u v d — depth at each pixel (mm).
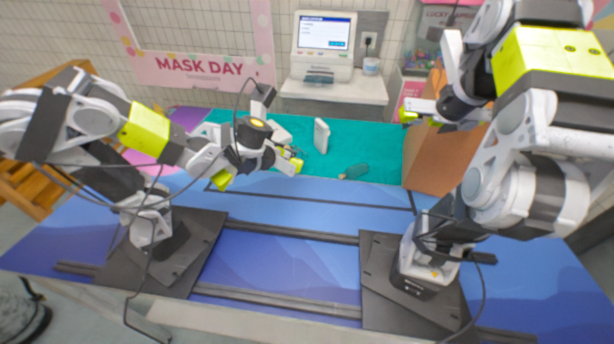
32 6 1492
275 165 520
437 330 401
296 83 1226
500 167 194
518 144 177
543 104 169
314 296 461
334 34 1181
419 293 412
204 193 659
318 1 1264
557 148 161
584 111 170
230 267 501
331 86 1206
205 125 418
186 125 929
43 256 509
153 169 729
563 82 173
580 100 176
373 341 912
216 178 430
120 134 306
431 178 633
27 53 1727
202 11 1375
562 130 160
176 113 1000
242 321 953
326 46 1194
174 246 483
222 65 1236
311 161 775
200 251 490
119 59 1657
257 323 949
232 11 1354
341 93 1143
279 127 876
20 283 1256
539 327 430
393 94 1356
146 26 1478
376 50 1364
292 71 1242
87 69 1357
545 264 522
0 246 1413
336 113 1199
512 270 510
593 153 156
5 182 960
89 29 1541
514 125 184
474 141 521
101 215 594
